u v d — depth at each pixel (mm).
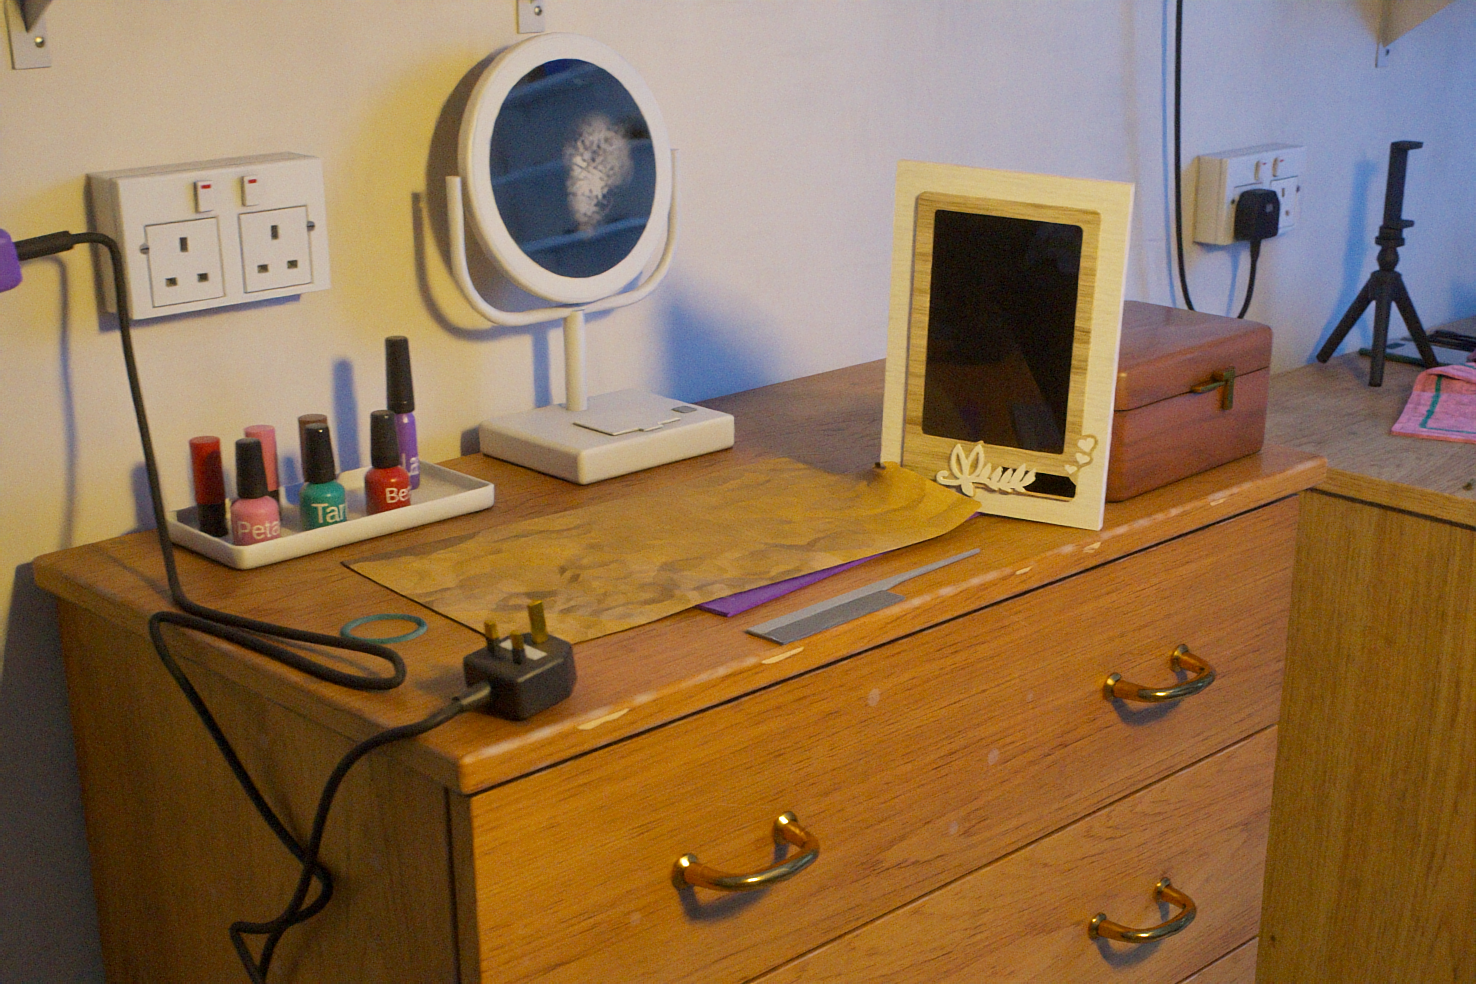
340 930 1220
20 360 1331
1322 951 2177
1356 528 2019
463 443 1597
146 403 1401
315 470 1367
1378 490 1981
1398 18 2347
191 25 1354
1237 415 1561
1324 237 2387
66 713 1418
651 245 1591
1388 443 2090
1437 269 2591
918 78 1847
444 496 1465
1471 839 2020
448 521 1426
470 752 1072
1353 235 2431
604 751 1153
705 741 1208
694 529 1400
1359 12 2318
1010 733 1420
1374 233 2463
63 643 1379
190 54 1359
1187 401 1505
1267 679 1647
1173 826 1604
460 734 1092
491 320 1520
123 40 1325
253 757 1239
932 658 1338
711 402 1728
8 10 1266
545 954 1161
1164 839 1599
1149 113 2096
